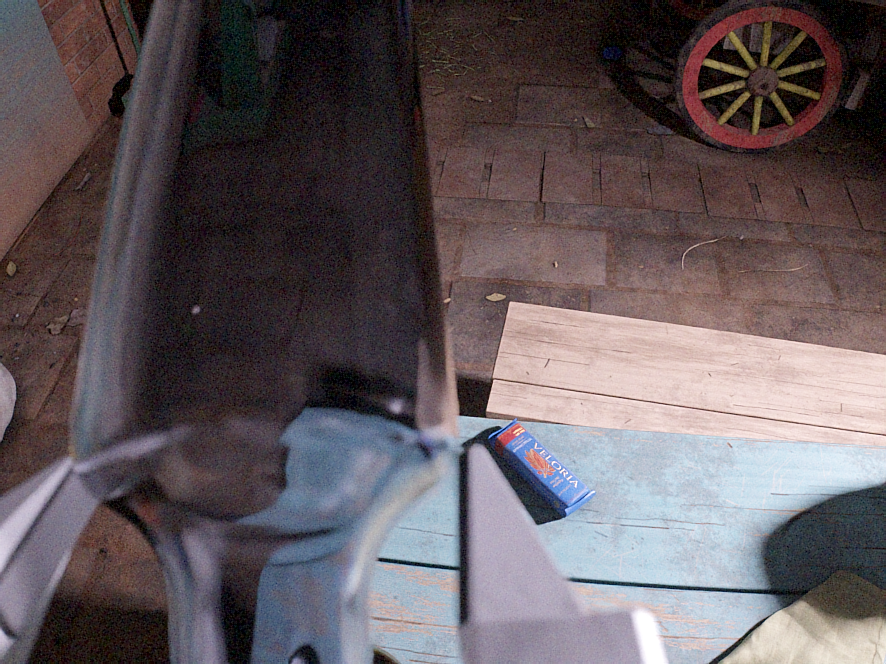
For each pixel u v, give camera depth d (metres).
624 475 0.683
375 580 0.625
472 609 0.068
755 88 1.978
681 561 0.621
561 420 1.069
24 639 0.085
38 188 2.185
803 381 1.092
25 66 2.026
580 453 0.702
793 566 0.608
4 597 0.079
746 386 1.092
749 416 1.059
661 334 1.171
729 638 0.570
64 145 2.296
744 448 0.694
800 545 0.621
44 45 2.101
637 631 0.059
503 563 0.075
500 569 0.074
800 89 1.992
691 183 2.101
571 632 0.060
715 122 2.132
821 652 0.550
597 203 2.051
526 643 0.059
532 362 1.145
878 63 1.865
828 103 1.996
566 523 0.653
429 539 0.649
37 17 2.038
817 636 0.558
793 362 1.118
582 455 0.700
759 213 2.001
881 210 2.000
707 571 0.612
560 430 0.720
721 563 0.616
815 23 1.808
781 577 0.602
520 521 0.082
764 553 0.619
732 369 1.116
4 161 1.999
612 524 0.649
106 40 2.452
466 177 2.157
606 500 0.666
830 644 0.554
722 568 0.613
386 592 0.617
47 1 2.075
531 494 0.675
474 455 0.099
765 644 0.547
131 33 2.333
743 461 0.684
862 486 0.655
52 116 2.206
